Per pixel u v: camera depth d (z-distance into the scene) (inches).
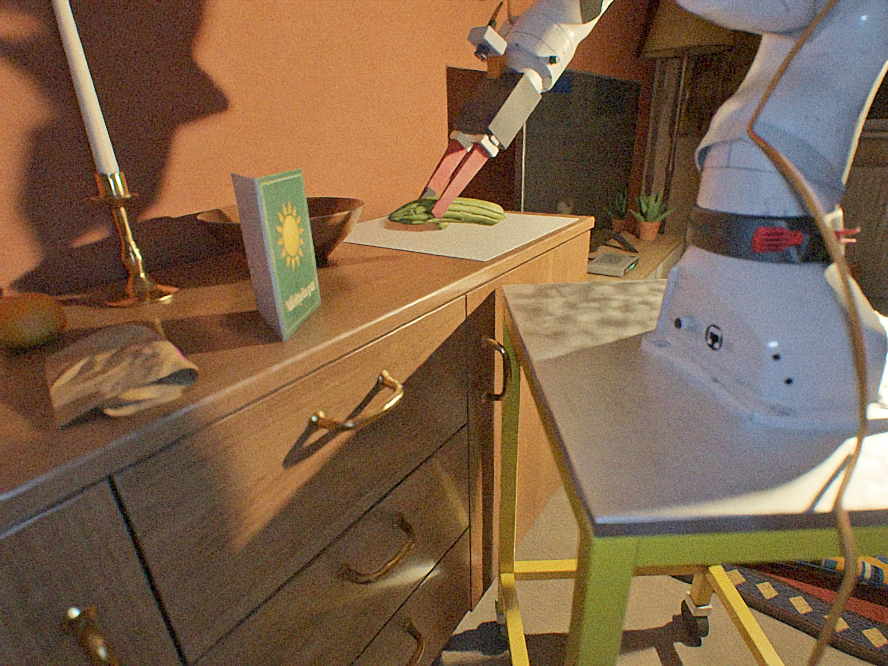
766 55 16.43
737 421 14.47
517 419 30.16
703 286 16.88
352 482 20.79
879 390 14.59
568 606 41.44
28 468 11.40
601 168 63.35
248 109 31.68
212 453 14.88
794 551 11.64
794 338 14.15
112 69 25.09
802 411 14.19
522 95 23.76
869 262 92.42
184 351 17.40
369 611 23.96
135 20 25.46
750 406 14.58
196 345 17.86
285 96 33.68
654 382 16.82
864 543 11.56
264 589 17.83
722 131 15.66
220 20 29.03
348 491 20.69
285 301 17.92
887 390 15.07
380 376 20.75
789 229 15.04
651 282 27.16
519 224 36.85
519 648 30.32
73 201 24.91
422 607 28.58
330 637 21.76
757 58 16.85
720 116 16.19
